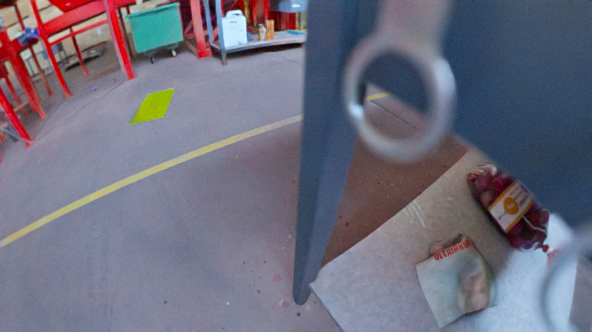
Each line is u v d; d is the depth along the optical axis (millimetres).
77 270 627
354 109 100
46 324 434
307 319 600
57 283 565
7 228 679
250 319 596
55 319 462
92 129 1408
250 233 821
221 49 2098
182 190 966
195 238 794
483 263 390
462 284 418
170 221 842
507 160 72
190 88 1833
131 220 831
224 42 2109
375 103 1627
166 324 556
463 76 77
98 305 552
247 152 1162
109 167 1075
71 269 624
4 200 819
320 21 126
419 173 1065
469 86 77
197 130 1321
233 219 864
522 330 315
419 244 540
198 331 554
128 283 634
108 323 516
